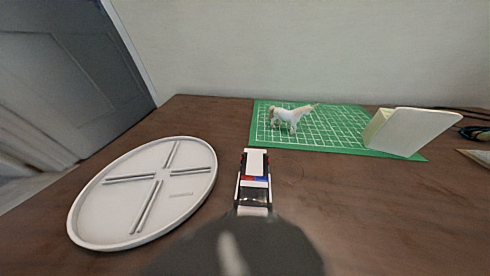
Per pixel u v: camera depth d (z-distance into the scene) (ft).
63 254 0.766
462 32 1.629
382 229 0.855
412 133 1.152
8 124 3.220
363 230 0.841
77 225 0.810
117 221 0.812
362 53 1.740
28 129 3.428
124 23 1.770
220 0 1.547
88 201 0.897
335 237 0.805
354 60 1.787
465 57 1.751
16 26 3.234
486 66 1.802
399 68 1.821
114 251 0.755
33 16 3.404
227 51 1.826
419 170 1.189
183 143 1.277
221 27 1.681
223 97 2.130
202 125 1.562
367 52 1.732
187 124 1.569
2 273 0.746
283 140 1.392
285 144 1.348
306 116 1.754
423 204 0.985
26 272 0.738
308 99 2.139
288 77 1.962
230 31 1.696
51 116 3.556
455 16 1.560
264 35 1.691
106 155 1.211
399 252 0.789
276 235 0.180
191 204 0.870
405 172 1.166
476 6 1.528
